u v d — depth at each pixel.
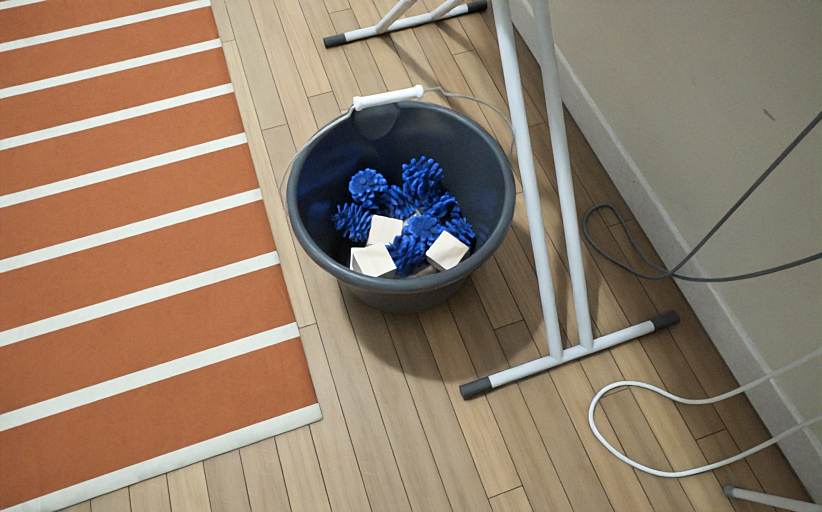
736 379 0.965
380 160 1.020
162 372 0.970
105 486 0.885
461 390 0.939
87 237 1.094
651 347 0.991
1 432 0.924
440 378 0.968
